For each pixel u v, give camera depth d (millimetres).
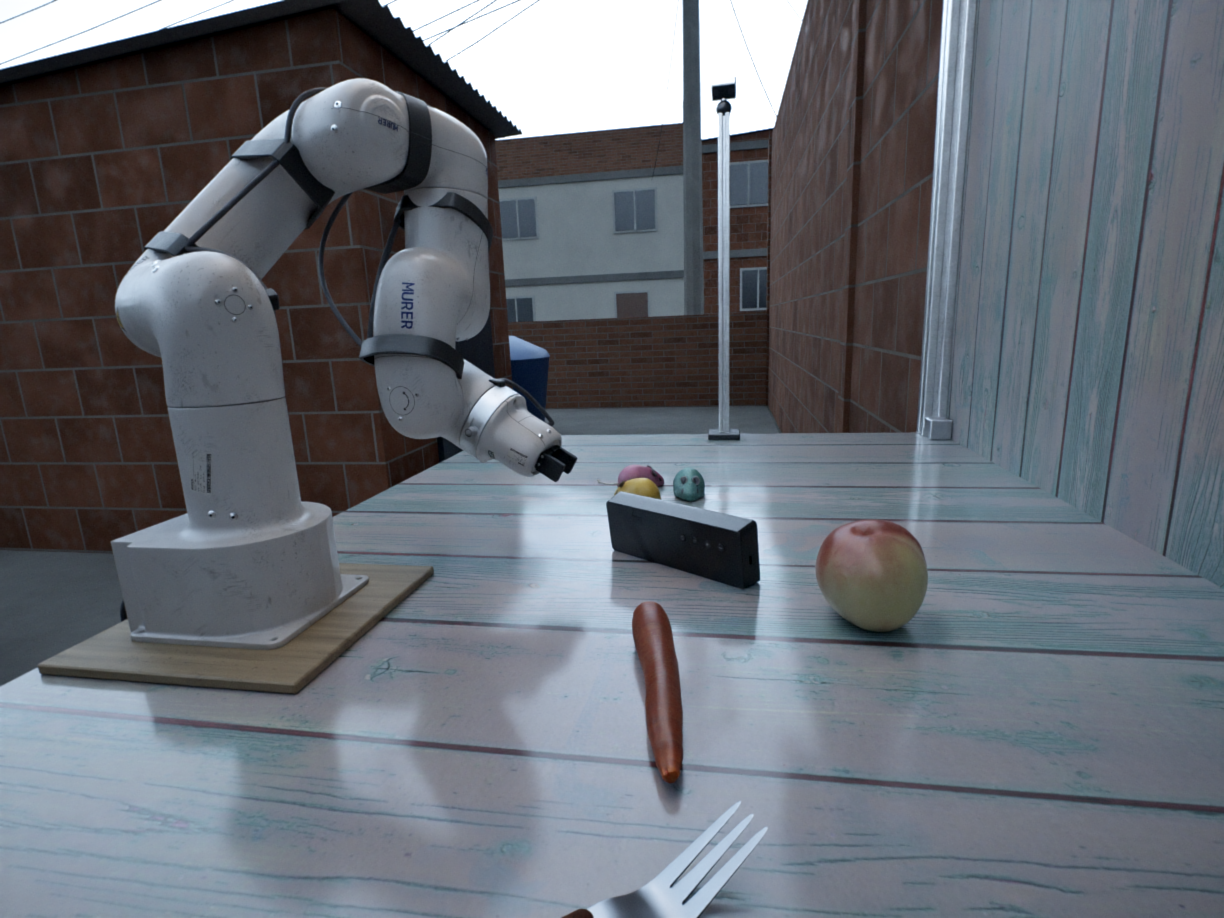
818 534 684
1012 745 342
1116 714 364
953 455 1025
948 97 1063
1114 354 664
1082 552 604
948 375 1159
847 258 2416
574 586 574
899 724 364
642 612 457
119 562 484
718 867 274
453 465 1099
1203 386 538
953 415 1139
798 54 4172
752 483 903
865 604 446
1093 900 251
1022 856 273
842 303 2519
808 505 788
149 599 474
